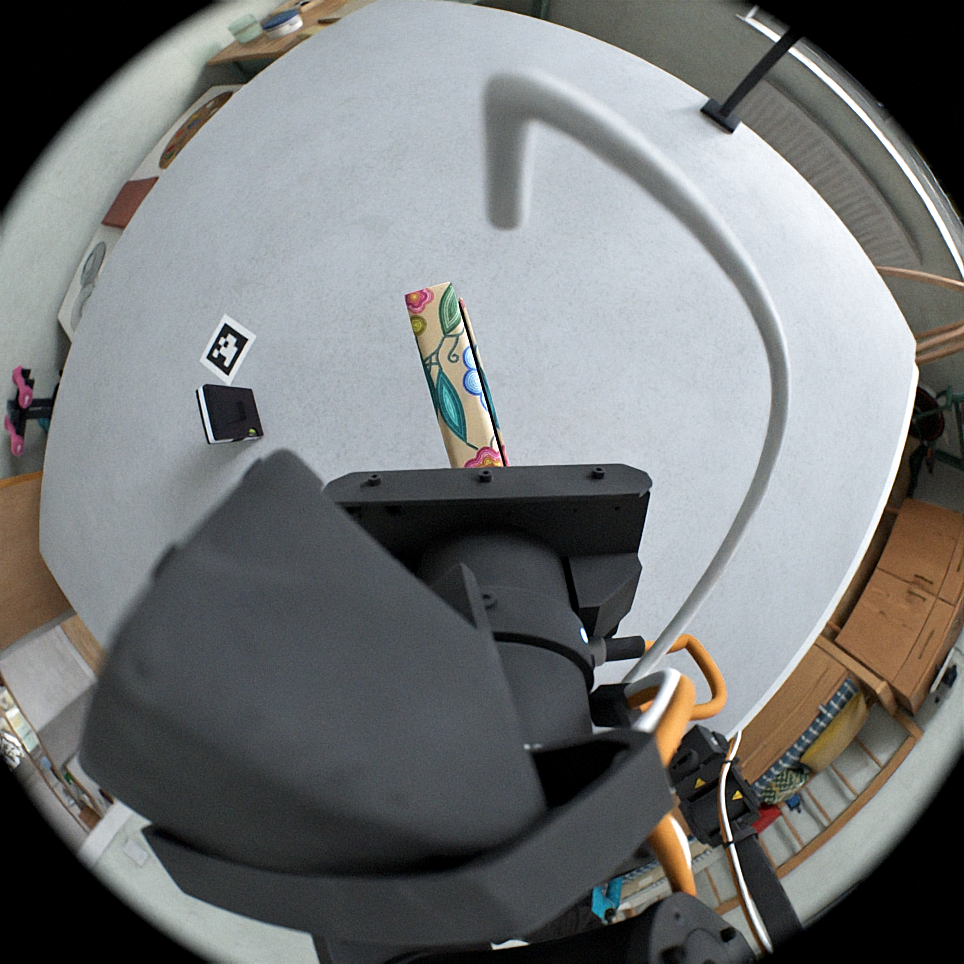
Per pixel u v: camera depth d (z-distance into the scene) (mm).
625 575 132
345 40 272
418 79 301
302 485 51
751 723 1194
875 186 419
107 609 417
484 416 175
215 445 376
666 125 308
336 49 277
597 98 304
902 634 753
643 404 367
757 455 373
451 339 168
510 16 263
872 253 673
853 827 442
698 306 350
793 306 344
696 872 928
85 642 1400
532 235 343
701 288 347
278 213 335
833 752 781
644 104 302
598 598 124
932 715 436
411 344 361
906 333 333
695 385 363
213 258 342
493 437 178
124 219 478
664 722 52
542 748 56
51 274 411
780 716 1073
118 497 387
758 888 128
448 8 256
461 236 344
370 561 54
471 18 266
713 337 355
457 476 134
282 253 344
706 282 345
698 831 262
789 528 385
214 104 442
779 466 374
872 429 363
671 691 64
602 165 326
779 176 308
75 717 1097
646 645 122
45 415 557
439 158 327
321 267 348
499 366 364
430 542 142
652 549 389
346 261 347
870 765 644
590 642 123
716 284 345
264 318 356
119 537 396
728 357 358
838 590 403
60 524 398
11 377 419
